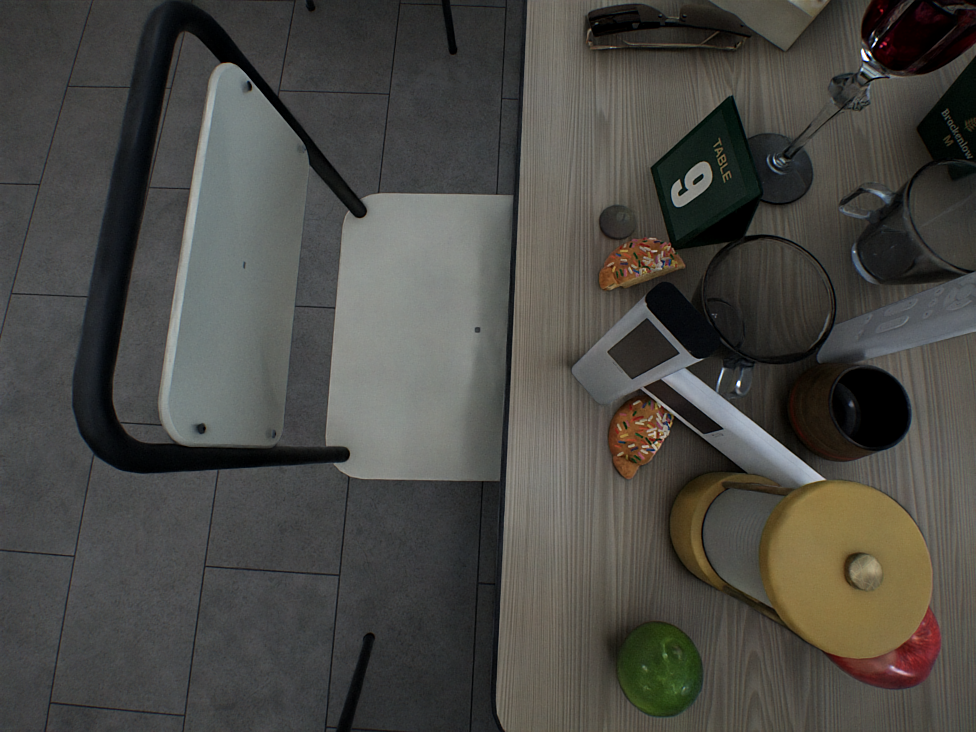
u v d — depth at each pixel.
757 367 0.401
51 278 1.206
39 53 1.345
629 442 0.370
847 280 0.416
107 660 1.028
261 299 0.497
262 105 0.484
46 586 1.058
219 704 1.012
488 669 1.028
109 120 1.299
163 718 1.006
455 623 1.047
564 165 0.438
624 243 0.414
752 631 0.360
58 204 1.248
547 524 0.376
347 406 0.682
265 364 0.498
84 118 1.301
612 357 0.305
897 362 0.402
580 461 0.385
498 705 0.350
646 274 0.397
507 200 0.745
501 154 1.276
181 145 1.282
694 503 0.342
